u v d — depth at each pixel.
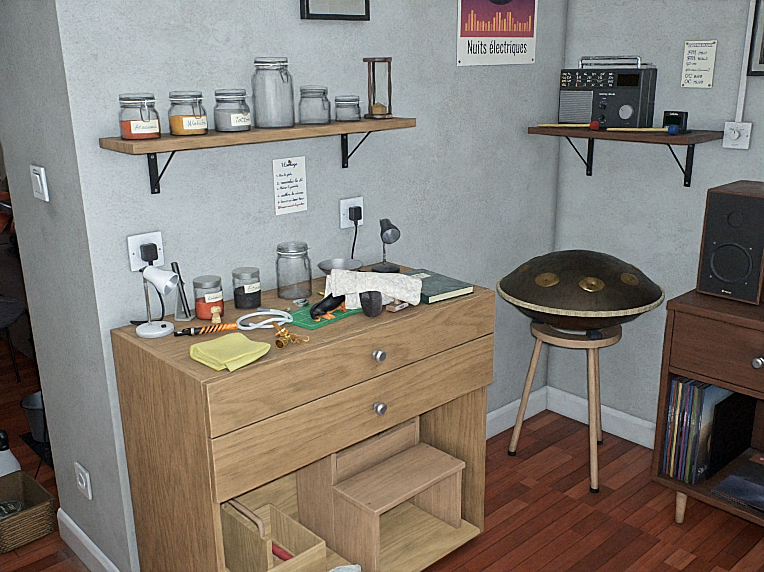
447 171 2.473
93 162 1.692
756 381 2.070
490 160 2.607
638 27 2.541
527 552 2.257
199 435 1.556
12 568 2.228
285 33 1.955
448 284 2.029
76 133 1.654
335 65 2.082
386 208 2.324
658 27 2.491
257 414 1.587
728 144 2.391
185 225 1.877
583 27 2.687
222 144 1.703
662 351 2.728
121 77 1.695
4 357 3.808
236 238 1.984
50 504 2.352
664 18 2.471
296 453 1.684
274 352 1.641
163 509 1.785
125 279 1.800
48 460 2.810
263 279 2.069
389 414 1.865
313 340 1.706
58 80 1.649
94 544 2.167
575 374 3.032
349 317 1.853
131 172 1.756
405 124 2.066
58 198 1.801
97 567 2.151
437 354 1.942
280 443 1.646
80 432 2.052
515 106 2.636
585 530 2.356
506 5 2.492
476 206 2.608
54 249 1.897
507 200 2.716
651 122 2.506
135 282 1.819
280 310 1.912
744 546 2.274
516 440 2.781
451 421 2.266
